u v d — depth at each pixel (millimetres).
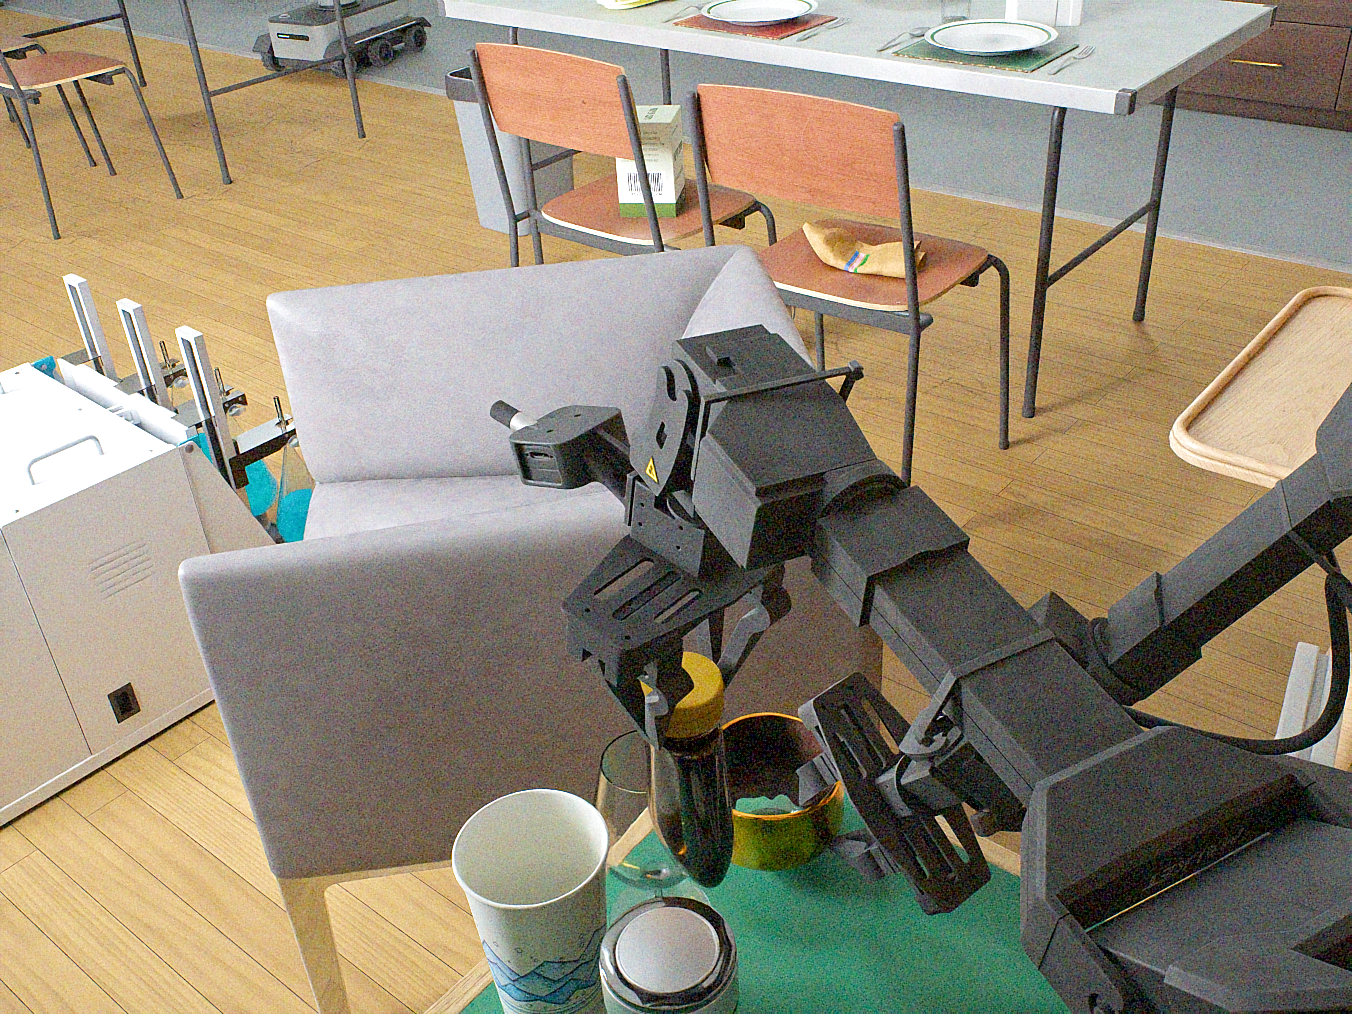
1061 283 3446
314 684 1320
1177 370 3005
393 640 1304
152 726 2114
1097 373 3013
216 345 3400
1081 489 2605
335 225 4110
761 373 539
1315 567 2349
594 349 1777
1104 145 4365
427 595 1282
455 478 1856
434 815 1436
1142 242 3650
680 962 650
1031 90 2433
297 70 4585
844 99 4978
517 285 1802
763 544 492
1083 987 361
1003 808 704
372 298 1790
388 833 1442
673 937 663
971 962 852
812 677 1402
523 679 1351
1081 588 2333
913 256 2170
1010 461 2709
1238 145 4293
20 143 5070
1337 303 1469
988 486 2633
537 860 809
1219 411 1279
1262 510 603
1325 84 4300
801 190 2229
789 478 486
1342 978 305
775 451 498
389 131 4942
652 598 629
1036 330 2744
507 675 1345
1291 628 2209
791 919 889
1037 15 2728
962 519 2538
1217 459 1203
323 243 3983
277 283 3734
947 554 476
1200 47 2549
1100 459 2697
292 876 1465
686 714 668
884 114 2047
